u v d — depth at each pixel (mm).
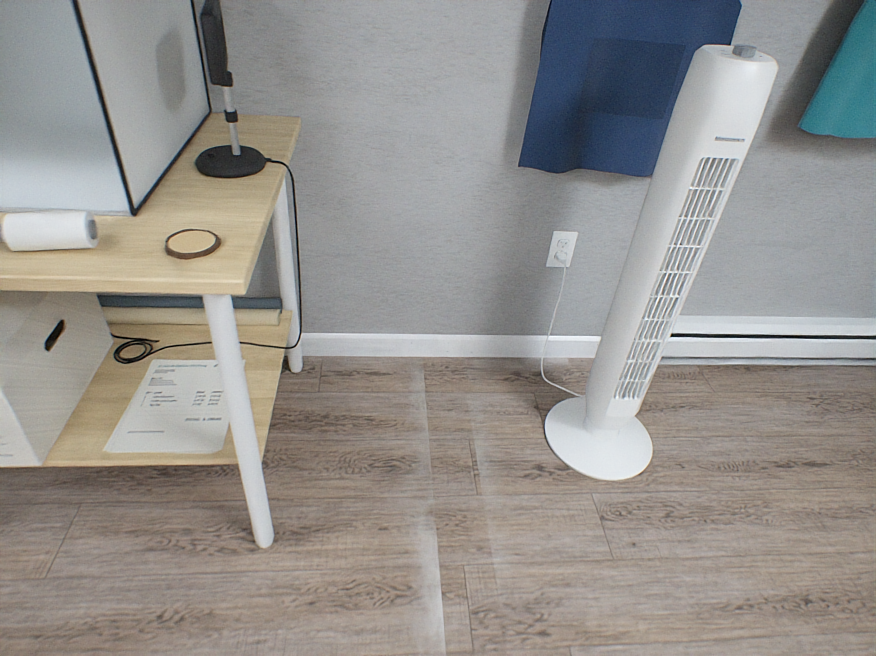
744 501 1464
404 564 1259
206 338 1447
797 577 1306
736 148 1022
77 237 789
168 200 953
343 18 1220
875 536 1410
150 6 952
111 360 1359
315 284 1629
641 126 1341
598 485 1469
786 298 1796
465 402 1668
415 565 1259
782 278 1746
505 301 1718
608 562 1300
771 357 1867
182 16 1106
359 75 1293
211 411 1252
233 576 1208
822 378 1882
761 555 1344
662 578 1279
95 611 1132
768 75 953
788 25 1298
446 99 1340
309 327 1721
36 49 1176
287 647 1106
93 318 1309
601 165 1407
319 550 1269
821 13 1288
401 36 1250
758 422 1696
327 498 1377
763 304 1804
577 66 1245
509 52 1288
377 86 1311
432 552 1286
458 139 1401
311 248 1556
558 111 1304
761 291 1771
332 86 1303
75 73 1197
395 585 1220
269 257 1563
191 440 1185
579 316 1776
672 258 1162
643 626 1191
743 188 1545
